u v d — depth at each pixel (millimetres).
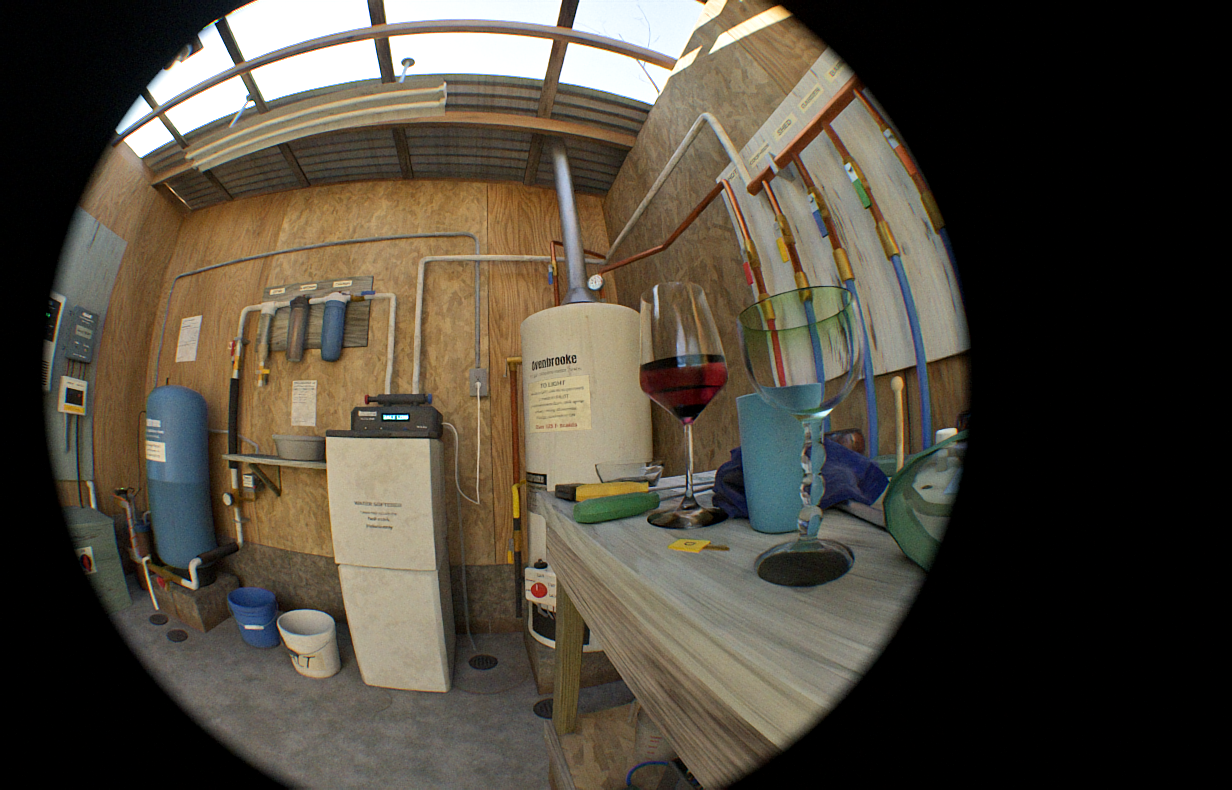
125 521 924
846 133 288
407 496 1011
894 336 310
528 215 1756
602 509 344
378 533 983
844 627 62
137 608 668
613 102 1203
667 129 988
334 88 1084
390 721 682
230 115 1027
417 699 835
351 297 1514
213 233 1606
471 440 1546
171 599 818
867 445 385
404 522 997
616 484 459
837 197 381
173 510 954
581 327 1110
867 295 365
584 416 1066
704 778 65
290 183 1772
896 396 139
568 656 478
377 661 891
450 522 1478
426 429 1271
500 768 503
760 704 60
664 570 192
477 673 1044
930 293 213
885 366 336
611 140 1352
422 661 909
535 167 1724
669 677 144
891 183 233
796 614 91
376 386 1550
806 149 416
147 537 1004
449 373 1587
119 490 898
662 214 1170
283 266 1607
